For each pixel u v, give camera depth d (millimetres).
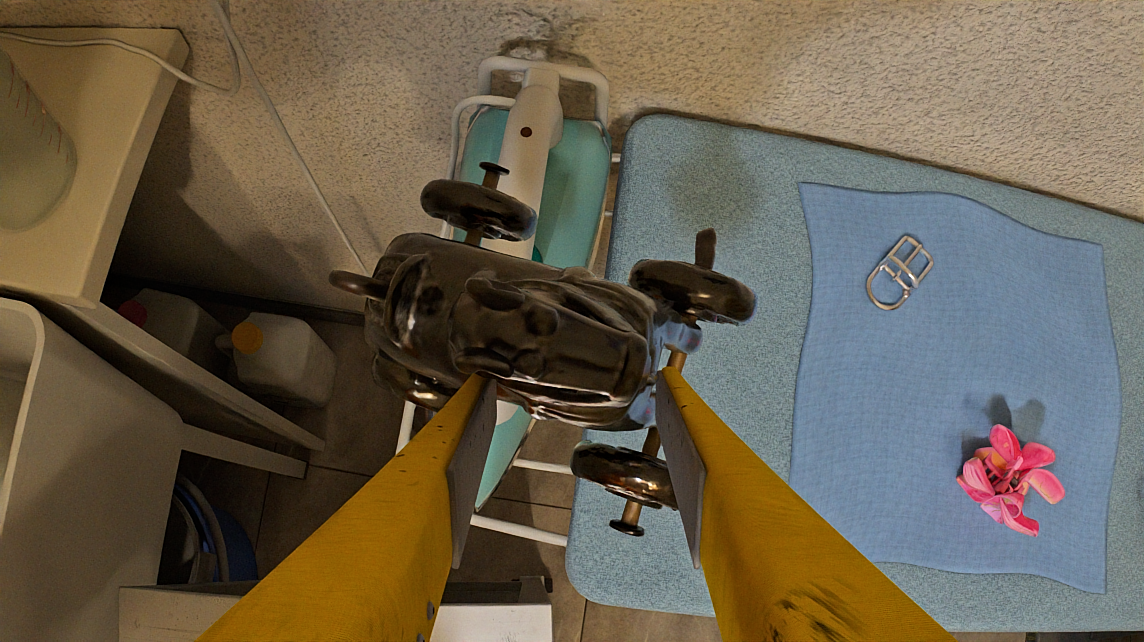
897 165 614
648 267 249
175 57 603
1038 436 551
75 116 567
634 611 1328
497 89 654
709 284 240
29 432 499
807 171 606
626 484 237
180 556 1159
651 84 616
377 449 1388
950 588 514
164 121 772
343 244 1069
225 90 559
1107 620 509
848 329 568
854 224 594
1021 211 610
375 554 88
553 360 146
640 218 586
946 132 602
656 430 261
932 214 601
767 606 79
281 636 69
